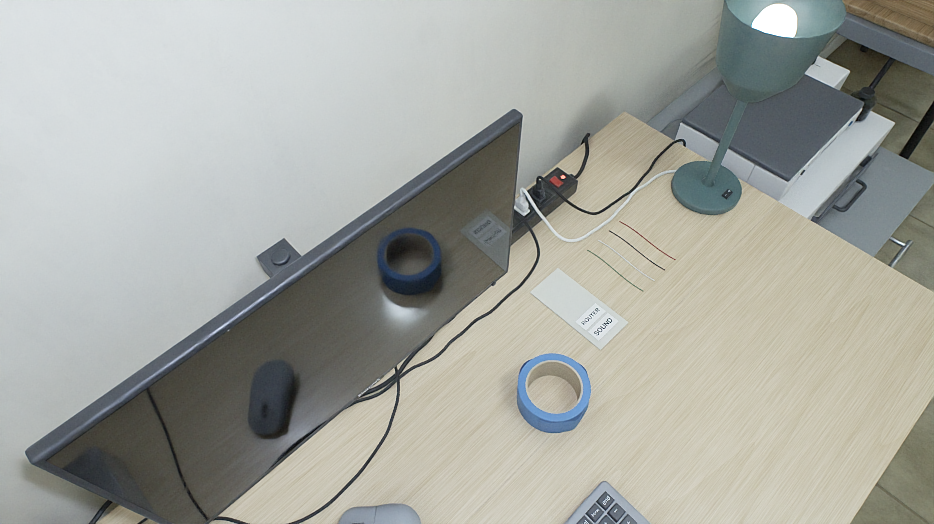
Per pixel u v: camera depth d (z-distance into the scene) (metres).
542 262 1.059
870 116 1.316
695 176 1.134
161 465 0.581
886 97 2.345
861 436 0.866
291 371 0.646
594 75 1.196
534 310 1.004
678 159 1.188
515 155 0.706
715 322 0.979
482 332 0.984
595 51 1.143
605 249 1.070
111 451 0.515
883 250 1.936
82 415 0.479
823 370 0.925
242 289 0.841
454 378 0.939
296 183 0.795
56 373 0.702
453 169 0.628
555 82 1.107
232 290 0.828
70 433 0.472
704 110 1.251
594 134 1.358
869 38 1.418
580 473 0.850
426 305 0.787
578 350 0.959
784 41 0.795
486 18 0.868
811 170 1.232
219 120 0.657
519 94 1.046
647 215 1.111
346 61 0.733
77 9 0.500
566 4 0.987
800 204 1.183
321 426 0.788
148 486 0.588
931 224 1.989
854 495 0.821
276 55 0.659
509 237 0.846
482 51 0.905
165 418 0.540
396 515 0.790
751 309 0.990
